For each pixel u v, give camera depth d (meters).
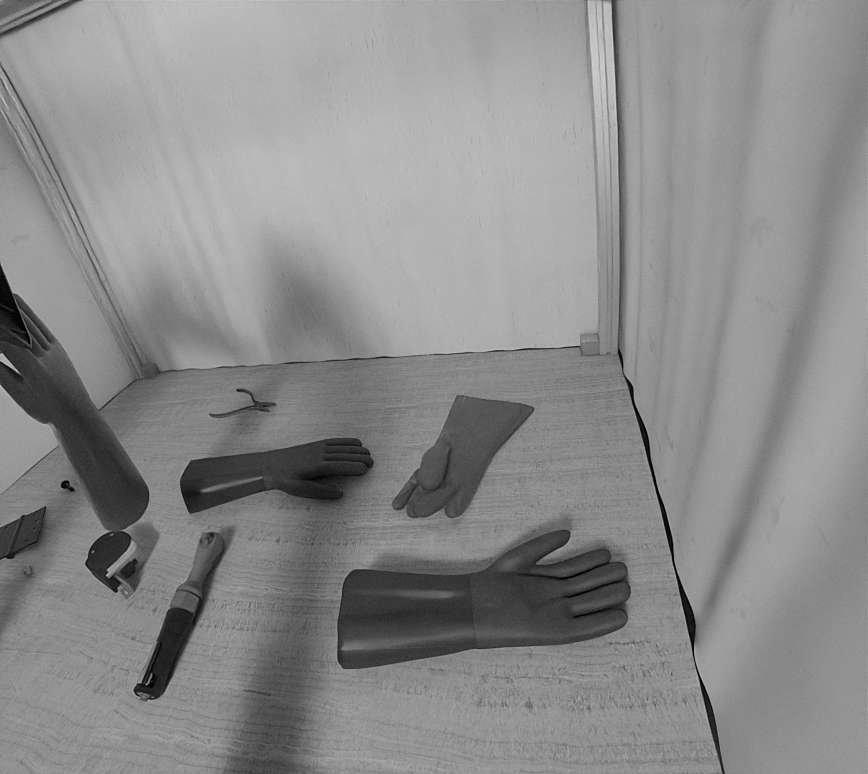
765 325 0.290
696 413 0.453
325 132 0.859
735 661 0.327
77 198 1.039
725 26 0.289
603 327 0.923
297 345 1.162
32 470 0.954
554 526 0.606
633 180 0.673
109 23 0.795
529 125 0.780
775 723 0.254
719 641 0.355
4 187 0.920
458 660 0.468
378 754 0.392
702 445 0.425
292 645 0.511
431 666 0.467
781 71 0.228
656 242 0.587
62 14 0.799
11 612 0.600
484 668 0.455
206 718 0.440
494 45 0.717
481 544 0.604
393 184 0.892
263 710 0.443
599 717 0.387
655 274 0.610
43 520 0.785
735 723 0.316
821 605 0.215
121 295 1.192
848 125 0.181
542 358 0.991
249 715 0.439
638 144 0.623
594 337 0.958
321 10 0.728
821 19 0.195
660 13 0.428
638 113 0.595
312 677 0.472
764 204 0.269
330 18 0.735
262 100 0.836
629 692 0.401
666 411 0.573
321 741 0.409
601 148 0.738
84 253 1.090
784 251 0.255
